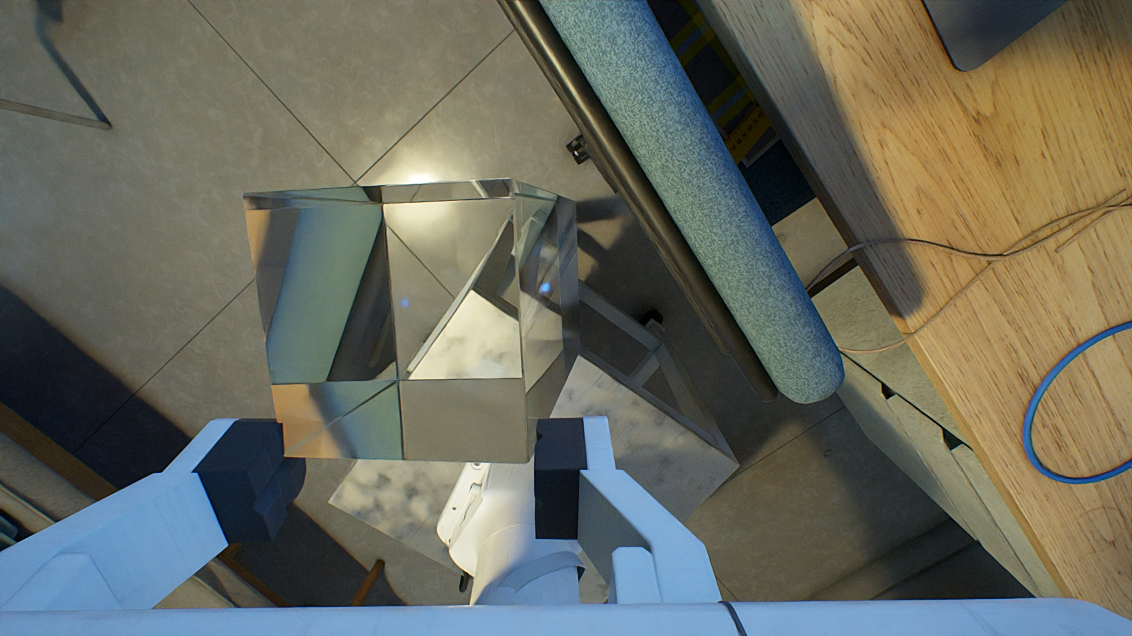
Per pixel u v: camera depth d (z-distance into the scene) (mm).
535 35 288
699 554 73
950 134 413
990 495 685
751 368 359
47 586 68
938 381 500
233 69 1062
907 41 390
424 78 1072
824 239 1198
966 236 442
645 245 1198
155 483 86
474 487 648
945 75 399
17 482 918
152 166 1125
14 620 57
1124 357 483
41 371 1288
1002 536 788
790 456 1400
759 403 1343
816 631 56
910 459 1004
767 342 338
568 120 1103
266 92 1078
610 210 1169
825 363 341
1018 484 531
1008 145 417
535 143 1118
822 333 338
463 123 1103
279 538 1475
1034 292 460
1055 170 424
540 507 95
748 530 1484
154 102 1082
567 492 92
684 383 886
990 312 466
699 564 72
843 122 409
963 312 466
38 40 1040
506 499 590
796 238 1196
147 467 1388
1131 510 544
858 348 956
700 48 633
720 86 648
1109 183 428
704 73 642
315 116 1095
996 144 416
